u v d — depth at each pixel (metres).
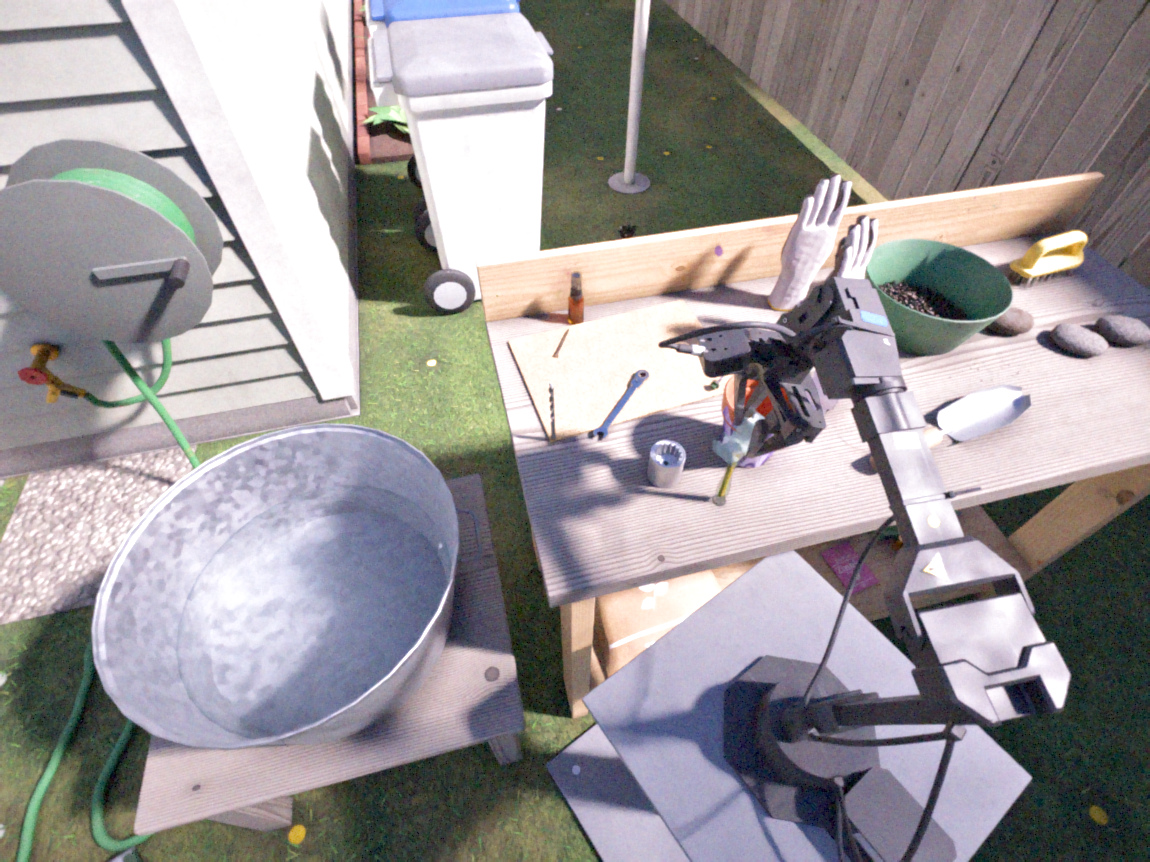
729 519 0.784
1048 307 1.071
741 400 0.697
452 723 0.987
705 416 0.900
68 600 1.553
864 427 0.512
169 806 0.910
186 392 1.749
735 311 1.061
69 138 1.190
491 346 1.000
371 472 1.131
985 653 0.431
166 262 1.170
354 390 1.988
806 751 0.711
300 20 2.342
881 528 0.640
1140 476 1.116
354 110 3.540
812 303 0.554
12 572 1.603
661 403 0.911
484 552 1.191
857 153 2.916
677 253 1.026
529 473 0.831
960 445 0.866
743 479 0.825
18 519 1.709
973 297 1.013
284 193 1.612
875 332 0.519
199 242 1.327
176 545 0.994
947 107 2.367
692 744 0.789
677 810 0.741
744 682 0.831
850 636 0.883
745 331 1.026
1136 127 1.750
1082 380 0.952
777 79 3.447
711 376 0.587
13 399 1.618
